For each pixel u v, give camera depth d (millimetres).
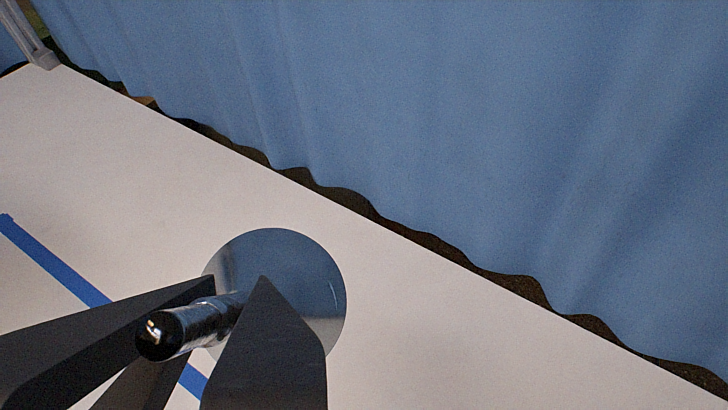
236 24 460
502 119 355
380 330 462
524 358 436
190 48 563
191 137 670
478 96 363
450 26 337
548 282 465
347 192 1122
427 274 501
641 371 422
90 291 511
